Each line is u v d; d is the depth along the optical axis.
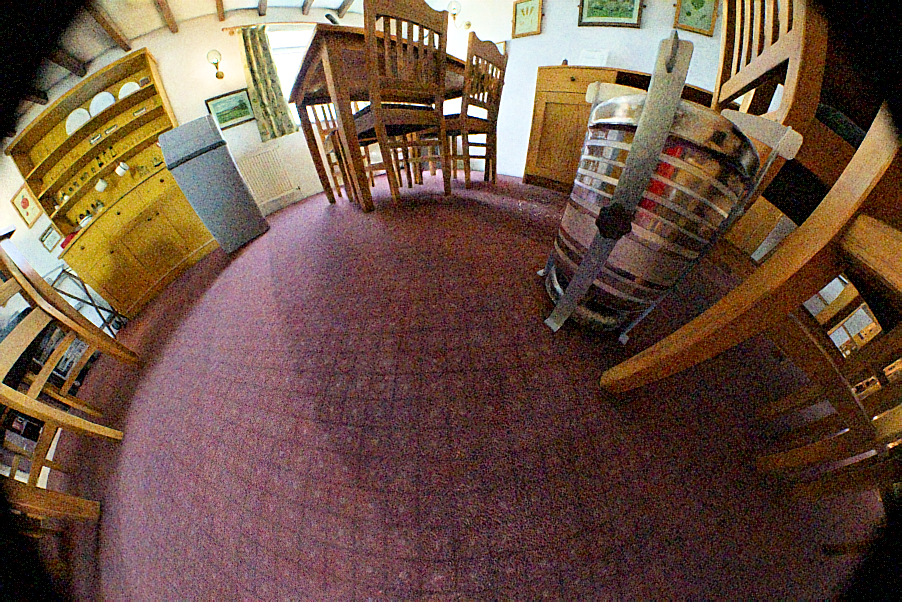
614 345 0.234
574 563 0.072
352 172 0.566
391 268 0.382
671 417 0.145
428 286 0.336
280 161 1.169
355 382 0.213
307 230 0.657
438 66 0.373
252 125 0.755
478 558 0.090
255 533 0.071
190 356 0.216
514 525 0.109
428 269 0.373
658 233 0.104
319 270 0.401
